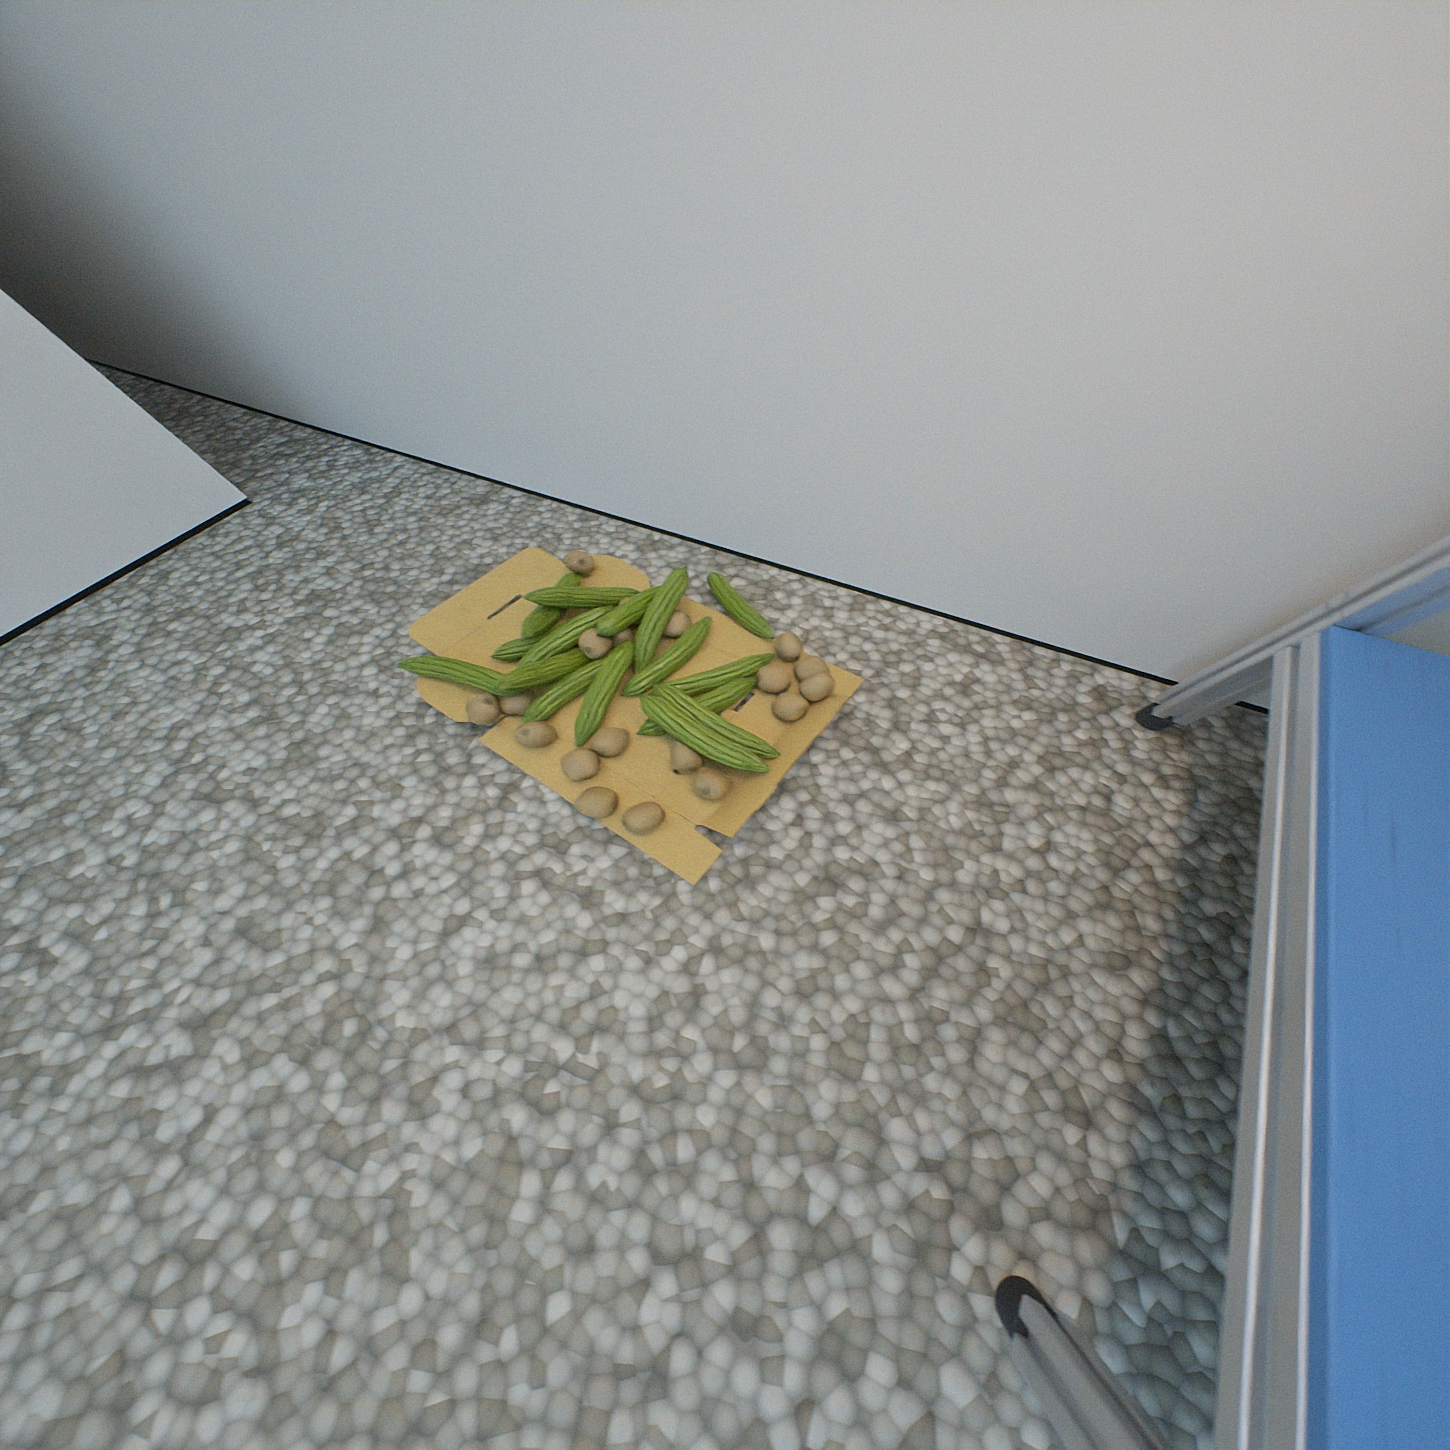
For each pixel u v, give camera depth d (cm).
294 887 55.3
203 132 57.0
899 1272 38.8
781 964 50.4
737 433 61.9
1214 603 54.8
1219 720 64.7
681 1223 40.5
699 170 41.0
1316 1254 23.1
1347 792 34.5
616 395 64.7
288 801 60.9
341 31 43.1
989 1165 42.0
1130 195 32.7
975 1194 41.1
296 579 82.0
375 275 64.4
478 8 38.2
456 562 83.5
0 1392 36.3
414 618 76.8
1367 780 34.9
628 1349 36.9
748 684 64.3
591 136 42.1
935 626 74.2
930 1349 36.7
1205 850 55.8
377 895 54.7
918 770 61.7
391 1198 41.6
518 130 43.9
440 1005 49.0
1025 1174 41.7
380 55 43.4
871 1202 40.9
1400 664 40.2
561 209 48.1
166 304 89.8
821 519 68.4
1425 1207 23.4
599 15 35.8
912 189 36.7
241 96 51.6
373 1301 38.4
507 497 92.9
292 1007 49.1
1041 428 47.0
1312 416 38.3
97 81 57.1
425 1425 35.2
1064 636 68.2
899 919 52.5
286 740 65.5
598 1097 44.9
